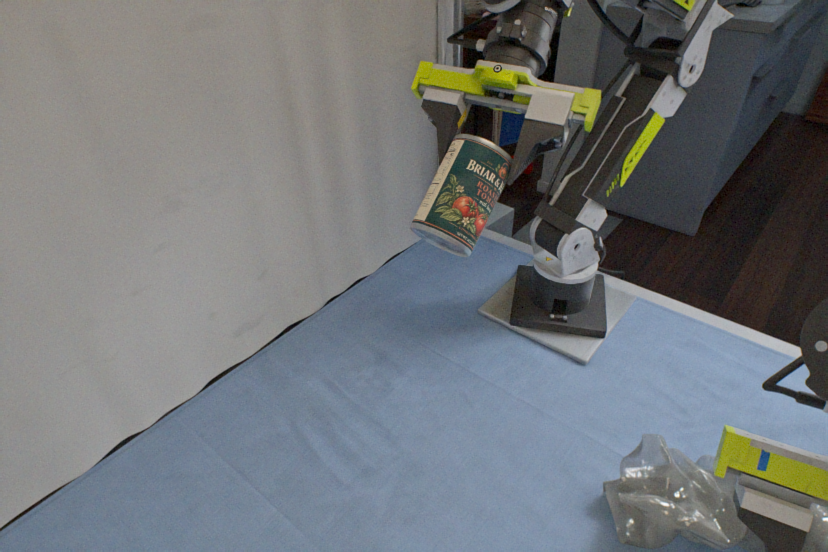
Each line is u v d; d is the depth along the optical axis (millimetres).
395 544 554
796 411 675
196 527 574
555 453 635
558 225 724
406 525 570
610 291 864
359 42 720
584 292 781
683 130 2229
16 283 505
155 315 629
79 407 602
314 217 782
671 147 2294
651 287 2135
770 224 2487
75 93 481
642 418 673
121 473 630
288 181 712
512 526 566
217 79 586
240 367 763
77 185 511
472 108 3847
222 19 564
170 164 577
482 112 3776
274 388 730
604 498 588
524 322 795
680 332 796
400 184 909
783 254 2292
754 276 2174
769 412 675
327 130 737
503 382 727
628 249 2355
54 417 578
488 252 979
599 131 711
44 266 516
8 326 510
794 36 2482
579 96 493
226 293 703
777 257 2275
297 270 792
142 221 579
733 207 2621
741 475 353
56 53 459
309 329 824
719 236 2418
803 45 2952
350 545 554
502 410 689
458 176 490
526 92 500
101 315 580
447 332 810
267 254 741
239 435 669
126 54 503
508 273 926
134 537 567
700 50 650
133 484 618
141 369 646
